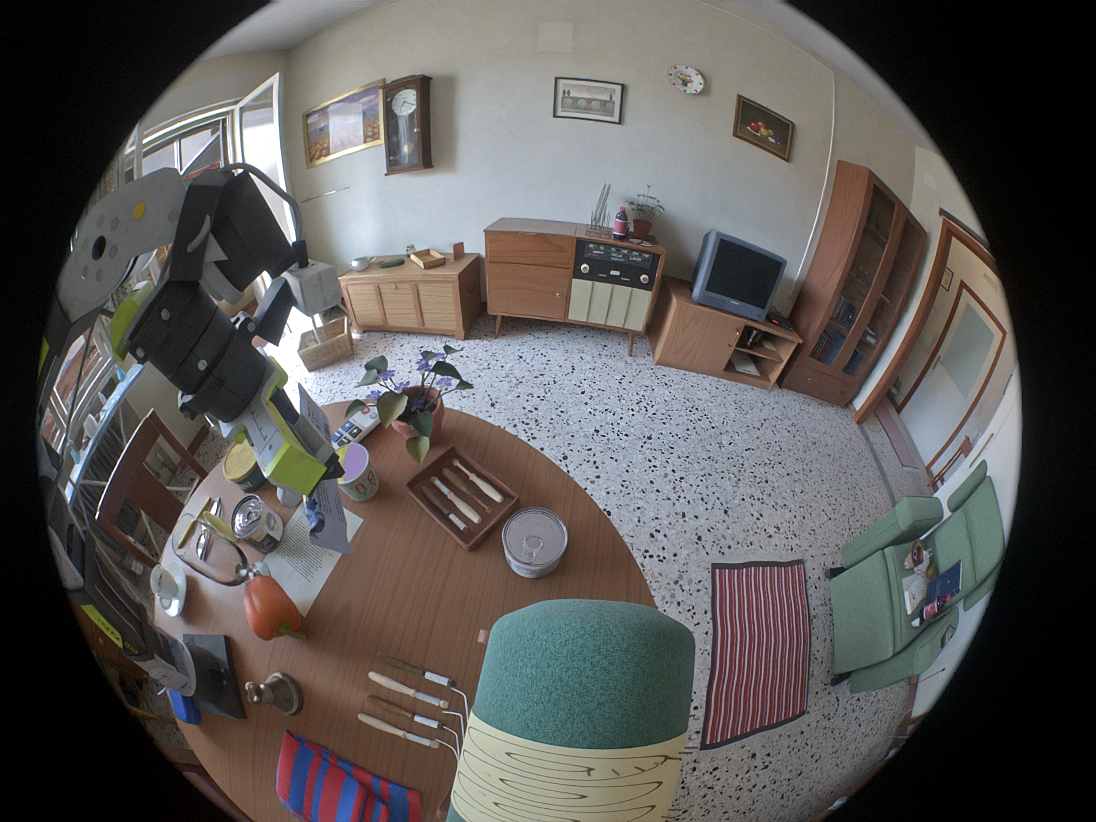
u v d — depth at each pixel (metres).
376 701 0.224
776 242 1.391
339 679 0.240
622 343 2.079
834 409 1.766
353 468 0.384
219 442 1.340
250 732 0.124
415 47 0.755
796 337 1.457
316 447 0.157
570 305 1.755
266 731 0.141
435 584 0.348
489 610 0.330
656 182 1.385
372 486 0.417
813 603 0.835
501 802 0.077
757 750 0.430
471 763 0.110
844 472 1.330
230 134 0.671
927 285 0.599
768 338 1.829
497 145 1.371
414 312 1.899
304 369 1.826
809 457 1.423
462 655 0.289
